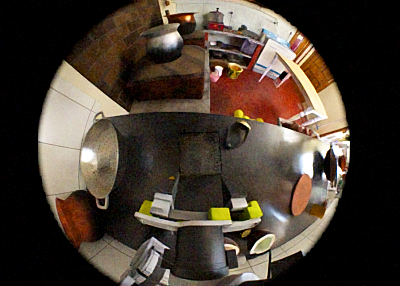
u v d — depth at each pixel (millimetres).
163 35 196
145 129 243
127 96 472
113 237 170
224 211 77
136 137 239
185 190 210
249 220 72
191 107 514
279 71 1026
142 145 234
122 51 265
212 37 1043
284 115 1145
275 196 190
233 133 231
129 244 169
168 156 226
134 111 531
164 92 457
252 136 228
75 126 168
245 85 1266
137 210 200
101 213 155
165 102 529
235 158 219
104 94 292
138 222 192
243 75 1320
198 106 513
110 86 308
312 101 384
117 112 426
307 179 177
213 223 64
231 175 212
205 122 239
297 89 1192
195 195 207
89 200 139
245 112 1163
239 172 212
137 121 249
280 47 538
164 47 248
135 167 224
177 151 228
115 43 187
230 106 1185
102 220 142
